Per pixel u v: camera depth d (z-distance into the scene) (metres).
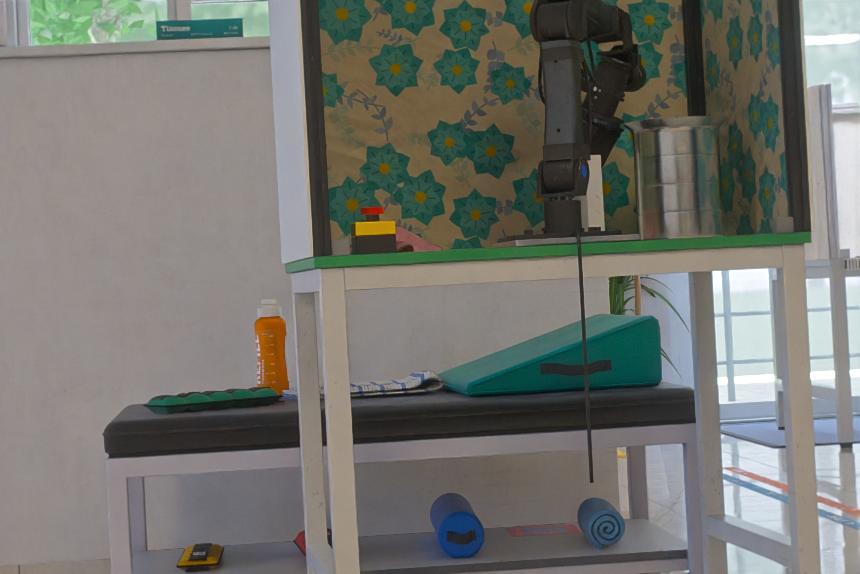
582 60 3.418
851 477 6.438
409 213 3.837
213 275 4.793
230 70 4.798
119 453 3.922
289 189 3.533
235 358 4.798
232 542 4.797
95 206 4.766
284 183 3.635
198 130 4.790
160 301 4.780
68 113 4.760
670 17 3.919
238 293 4.799
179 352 4.785
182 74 4.787
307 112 3.206
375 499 4.831
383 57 3.830
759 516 5.550
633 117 3.906
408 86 3.837
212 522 4.792
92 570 4.753
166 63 4.783
